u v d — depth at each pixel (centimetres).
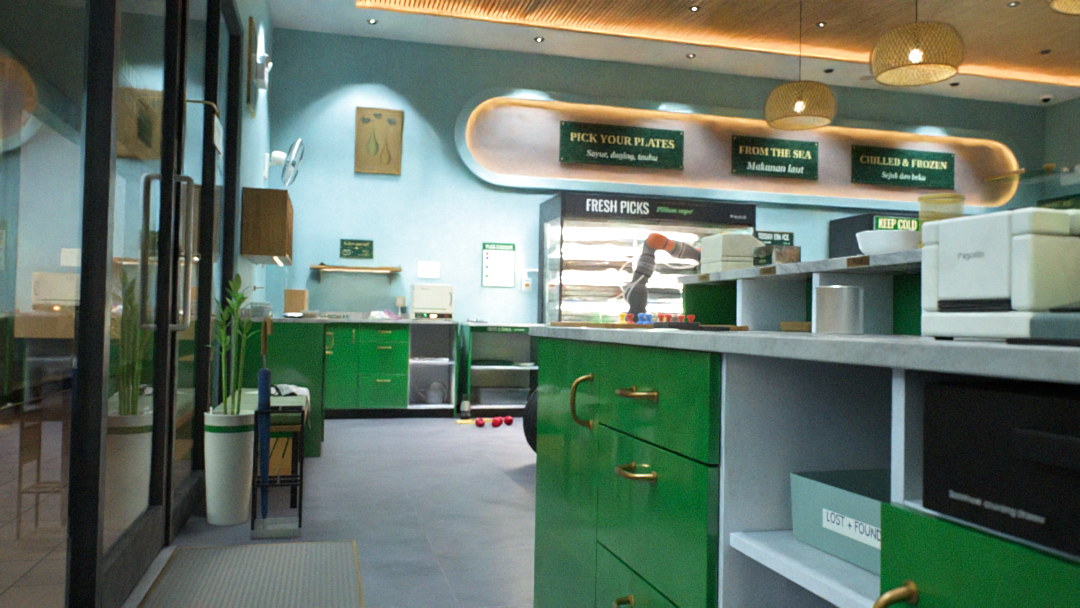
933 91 891.6
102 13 210.5
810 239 864.6
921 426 80.6
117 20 213.7
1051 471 61.9
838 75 841.8
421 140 765.5
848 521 101.0
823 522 105.7
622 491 148.7
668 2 677.8
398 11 692.9
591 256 795.4
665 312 813.3
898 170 889.5
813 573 97.2
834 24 719.4
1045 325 66.2
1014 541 66.1
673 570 126.4
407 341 715.7
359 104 752.2
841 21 713.2
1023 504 64.3
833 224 859.9
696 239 816.0
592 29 743.8
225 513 340.0
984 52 785.1
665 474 130.3
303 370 509.8
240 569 281.6
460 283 771.9
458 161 773.7
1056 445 59.0
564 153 796.5
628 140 813.2
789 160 857.0
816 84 570.5
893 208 883.5
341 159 747.2
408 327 716.1
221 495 339.6
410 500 395.0
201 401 398.8
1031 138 937.6
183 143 314.5
